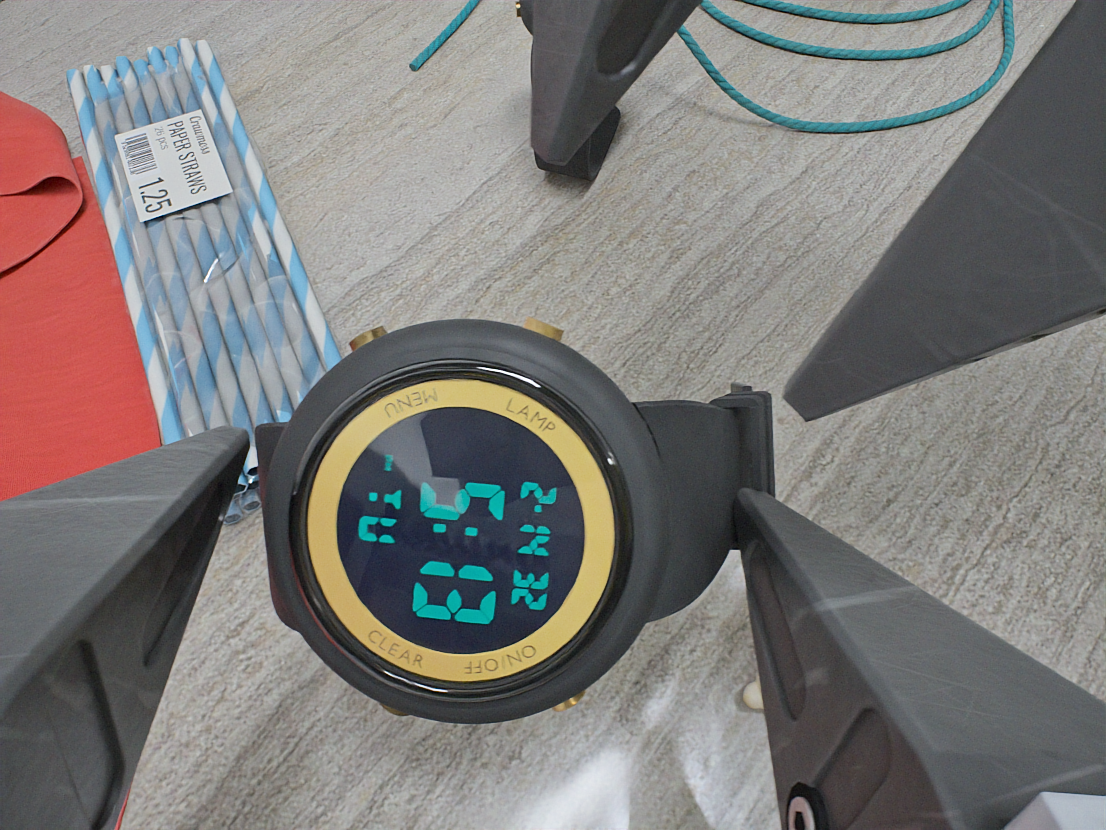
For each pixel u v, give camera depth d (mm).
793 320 256
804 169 290
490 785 188
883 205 281
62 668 62
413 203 283
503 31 332
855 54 318
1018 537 218
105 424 237
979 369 246
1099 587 211
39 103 311
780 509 108
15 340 250
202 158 266
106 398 241
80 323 256
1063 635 205
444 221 278
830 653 80
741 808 185
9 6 343
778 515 106
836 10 337
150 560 76
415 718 195
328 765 190
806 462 230
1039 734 67
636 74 82
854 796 74
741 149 295
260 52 326
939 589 211
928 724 66
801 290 262
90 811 71
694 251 271
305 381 230
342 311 259
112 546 73
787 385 70
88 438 234
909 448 232
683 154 294
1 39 332
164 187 259
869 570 94
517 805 186
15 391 239
